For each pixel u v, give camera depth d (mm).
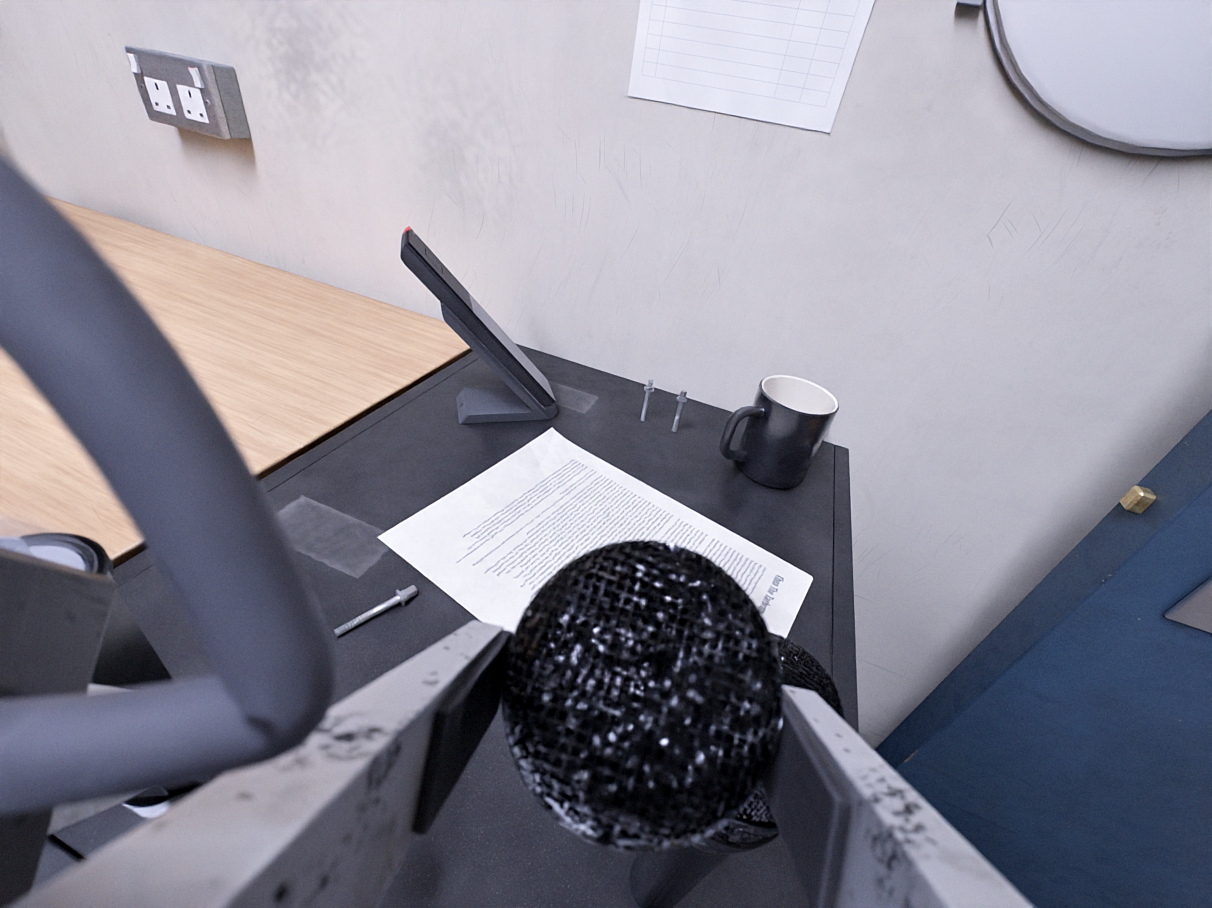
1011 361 523
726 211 547
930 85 439
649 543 83
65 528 358
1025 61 398
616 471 506
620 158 558
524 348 701
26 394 468
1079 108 400
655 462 529
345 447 474
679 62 494
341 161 686
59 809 71
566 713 68
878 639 773
